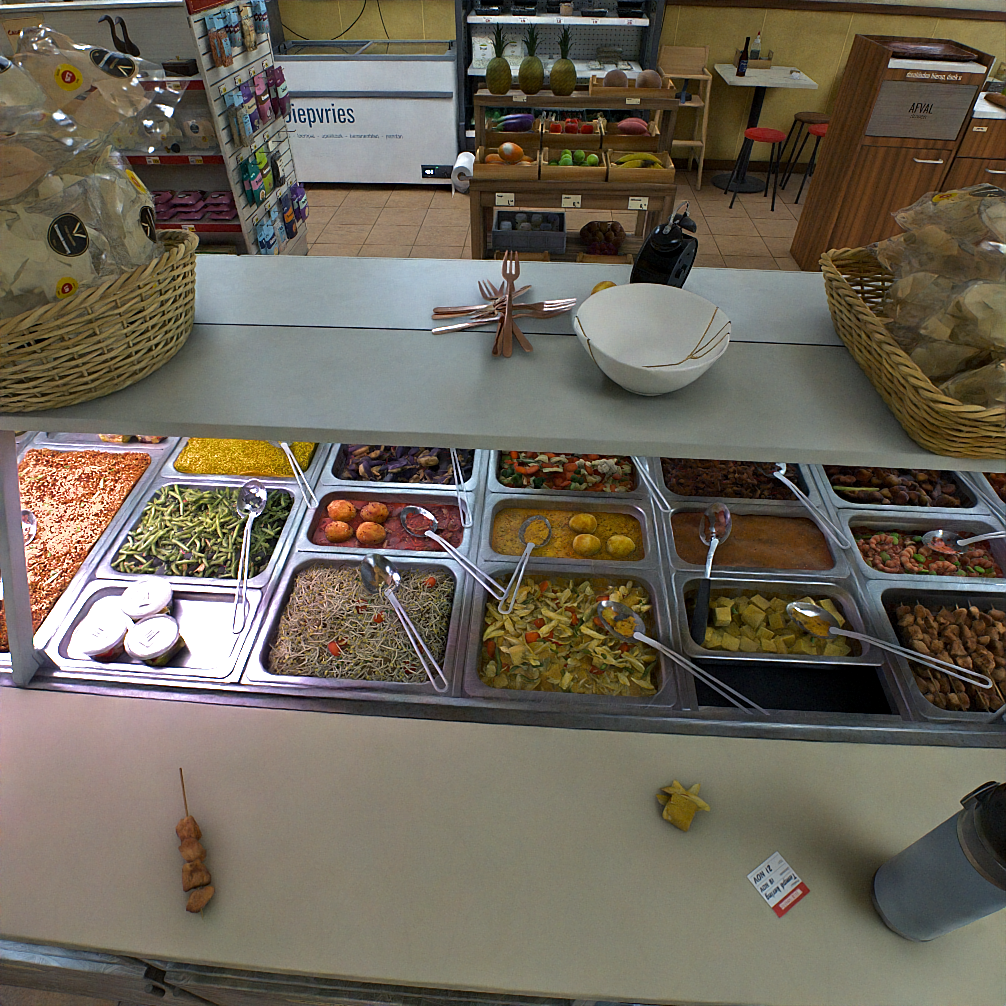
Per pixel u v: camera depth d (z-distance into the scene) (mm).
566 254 3450
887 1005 621
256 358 807
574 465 1327
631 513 1264
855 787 781
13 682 880
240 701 864
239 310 898
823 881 705
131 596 1109
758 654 1011
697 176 4601
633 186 2745
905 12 4176
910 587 1106
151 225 758
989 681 950
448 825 752
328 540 1208
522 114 3187
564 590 1138
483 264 1004
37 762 800
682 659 996
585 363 798
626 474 1337
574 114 4454
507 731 837
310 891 700
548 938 668
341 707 859
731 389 759
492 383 767
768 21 4295
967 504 1289
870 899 691
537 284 954
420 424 709
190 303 814
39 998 1252
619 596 1103
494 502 1257
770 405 736
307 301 917
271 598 1087
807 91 4572
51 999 1252
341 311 895
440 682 975
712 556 1138
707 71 4310
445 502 1283
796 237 3777
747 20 4301
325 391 755
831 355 815
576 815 760
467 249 3877
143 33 2713
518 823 753
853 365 799
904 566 1173
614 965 650
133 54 2633
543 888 703
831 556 1174
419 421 713
